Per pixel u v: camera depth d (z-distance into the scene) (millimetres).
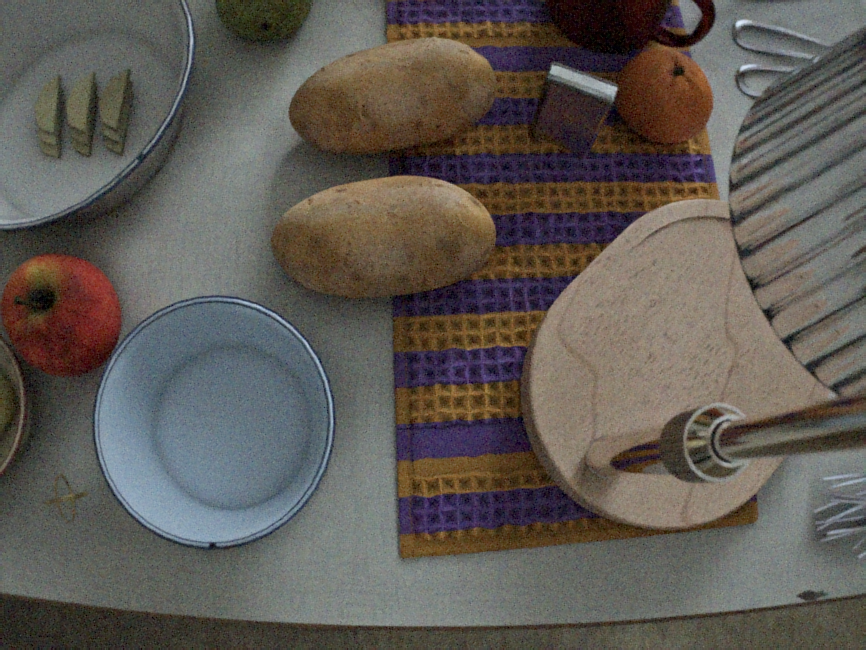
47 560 349
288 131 411
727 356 352
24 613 1026
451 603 355
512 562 360
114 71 413
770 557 364
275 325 341
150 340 343
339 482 367
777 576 362
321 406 338
